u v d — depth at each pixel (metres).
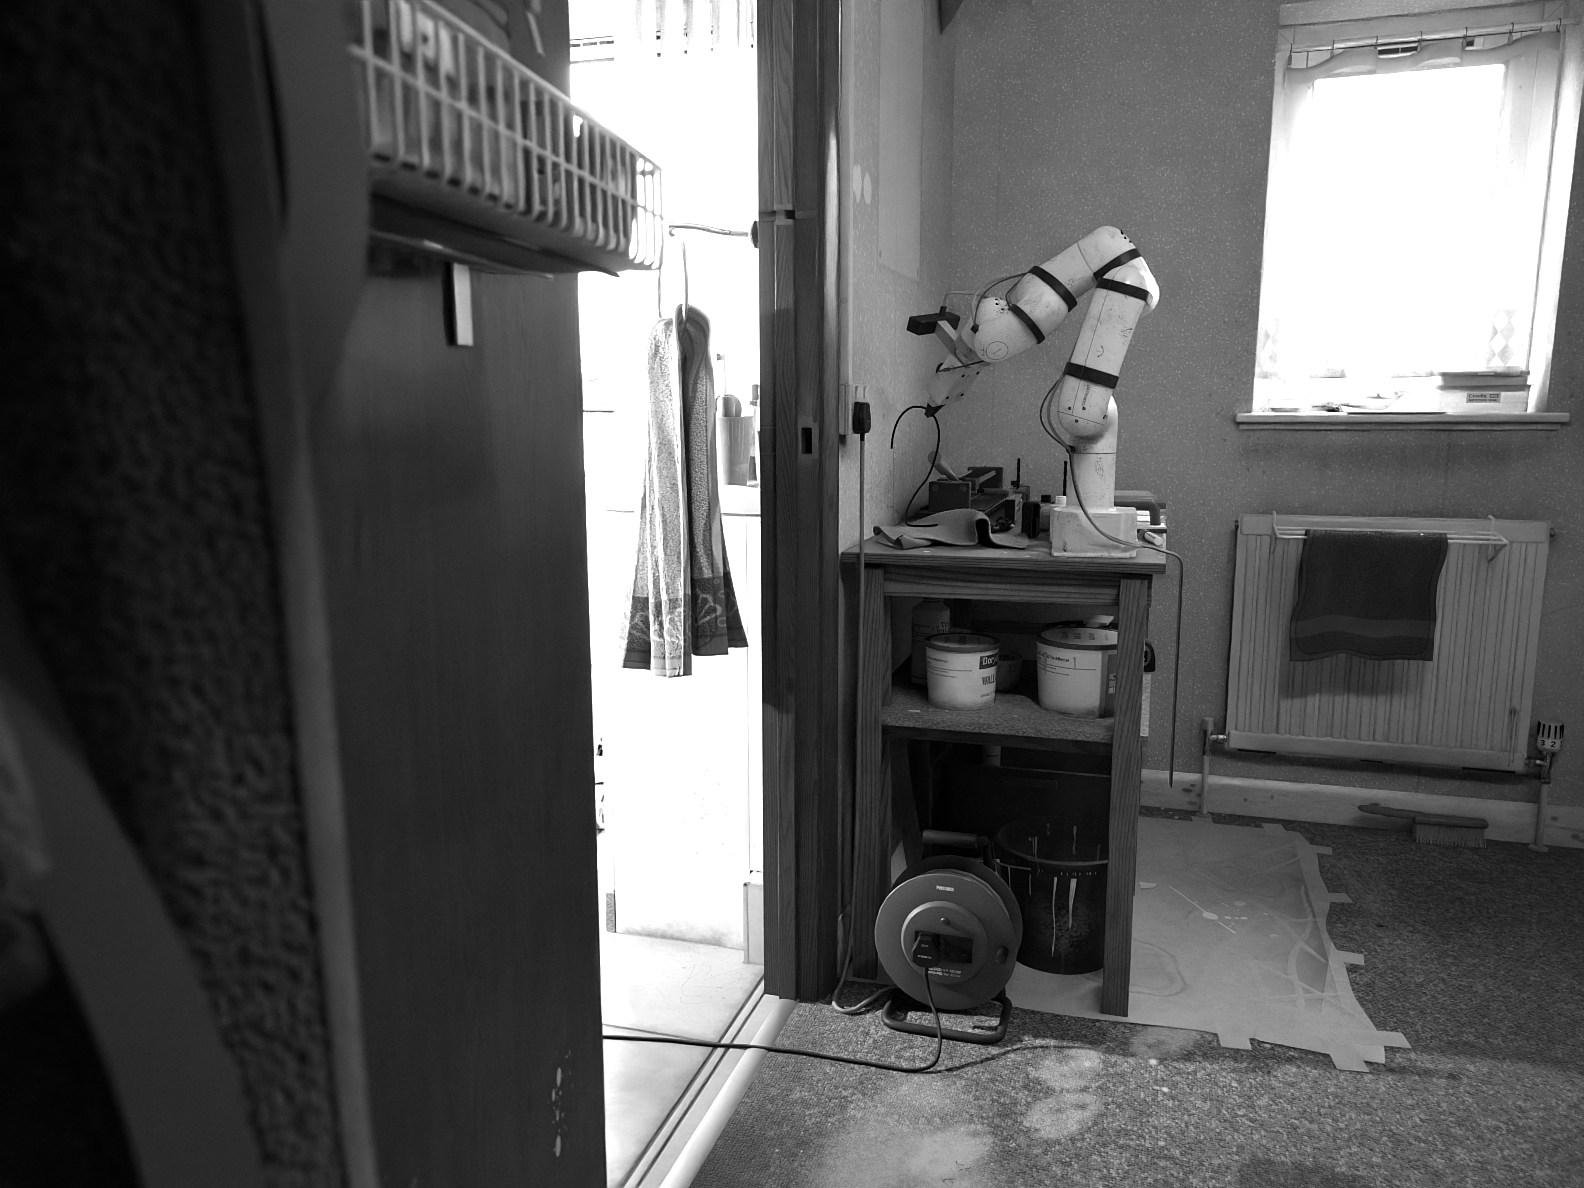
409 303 0.701
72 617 0.251
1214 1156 1.724
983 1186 1.659
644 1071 1.939
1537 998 2.172
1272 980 2.230
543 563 0.924
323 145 0.284
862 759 2.183
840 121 2.029
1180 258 2.939
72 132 0.238
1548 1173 1.694
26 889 0.231
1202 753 3.058
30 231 0.238
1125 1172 1.689
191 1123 0.256
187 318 0.253
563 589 0.969
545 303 0.916
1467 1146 1.751
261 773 0.272
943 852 2.845
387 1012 0.696
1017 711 2.201
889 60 2.348
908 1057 1.976
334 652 0.628
